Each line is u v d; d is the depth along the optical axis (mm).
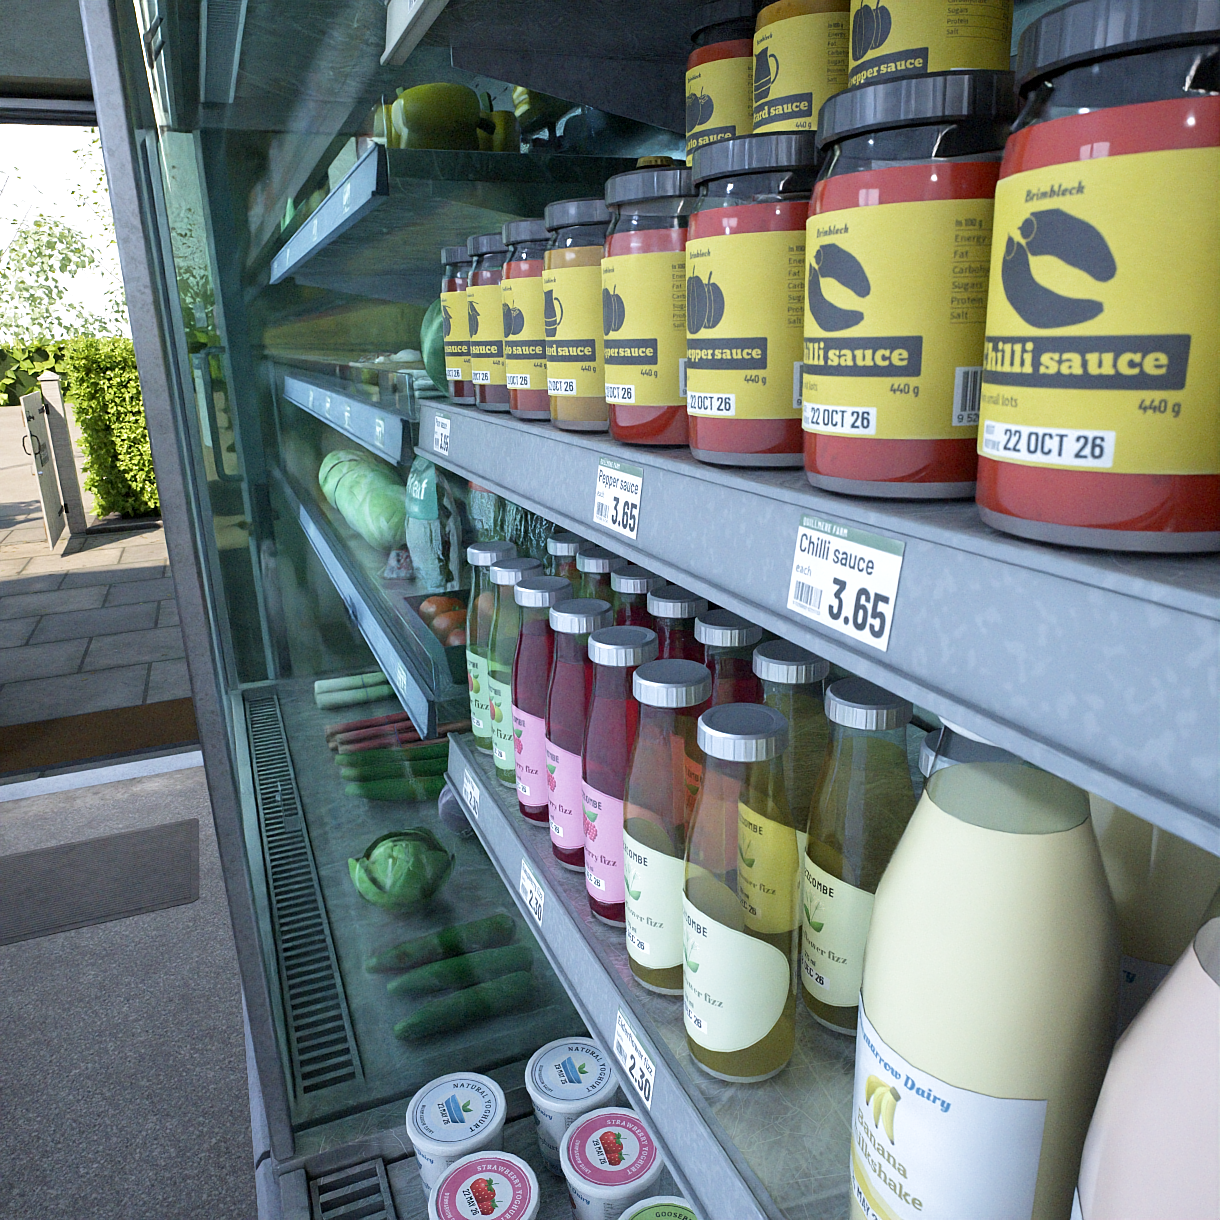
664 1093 488
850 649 276
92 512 7897
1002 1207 316
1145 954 365
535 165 831
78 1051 1965
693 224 369
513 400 618
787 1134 445
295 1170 962
